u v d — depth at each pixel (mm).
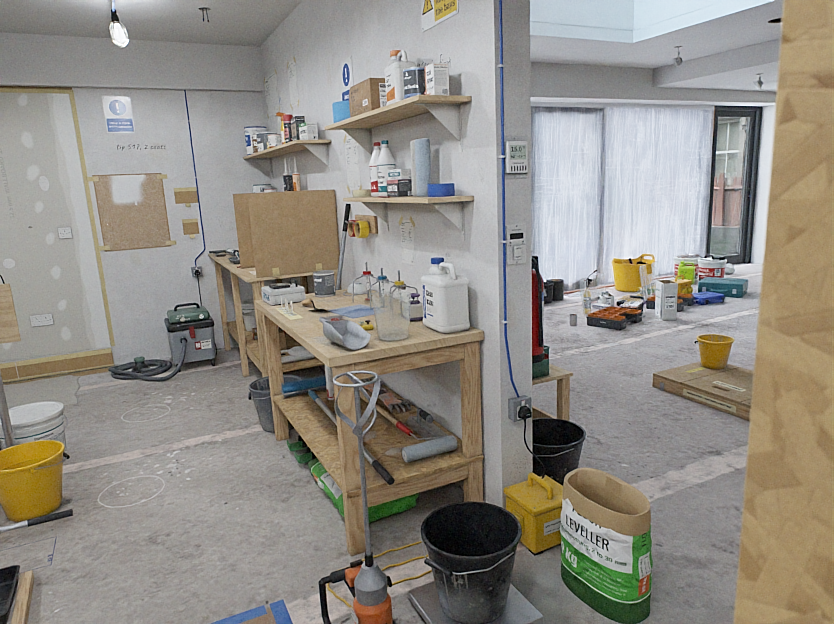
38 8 3697
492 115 2086
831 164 284
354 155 3333
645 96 6898
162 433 3514
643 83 6851
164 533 2477
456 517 1997
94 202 4684
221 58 4835
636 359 4493
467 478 2457
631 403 3641
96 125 4599
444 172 2447
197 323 4671
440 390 2764
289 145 3740
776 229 312
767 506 339
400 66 2403
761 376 331
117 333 4923
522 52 2073
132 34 4392
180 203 4961
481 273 2297
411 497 2536
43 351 4705
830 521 308
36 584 2186
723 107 7926
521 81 2092
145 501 2742
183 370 4745
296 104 4213
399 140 2788
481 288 2312
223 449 3257
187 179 4954
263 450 3222
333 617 1949
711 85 7017
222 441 3362
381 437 2668
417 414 2799
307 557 2272
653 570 2107
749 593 357
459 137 2291
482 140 2164
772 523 337
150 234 4898
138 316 4971
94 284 4781
